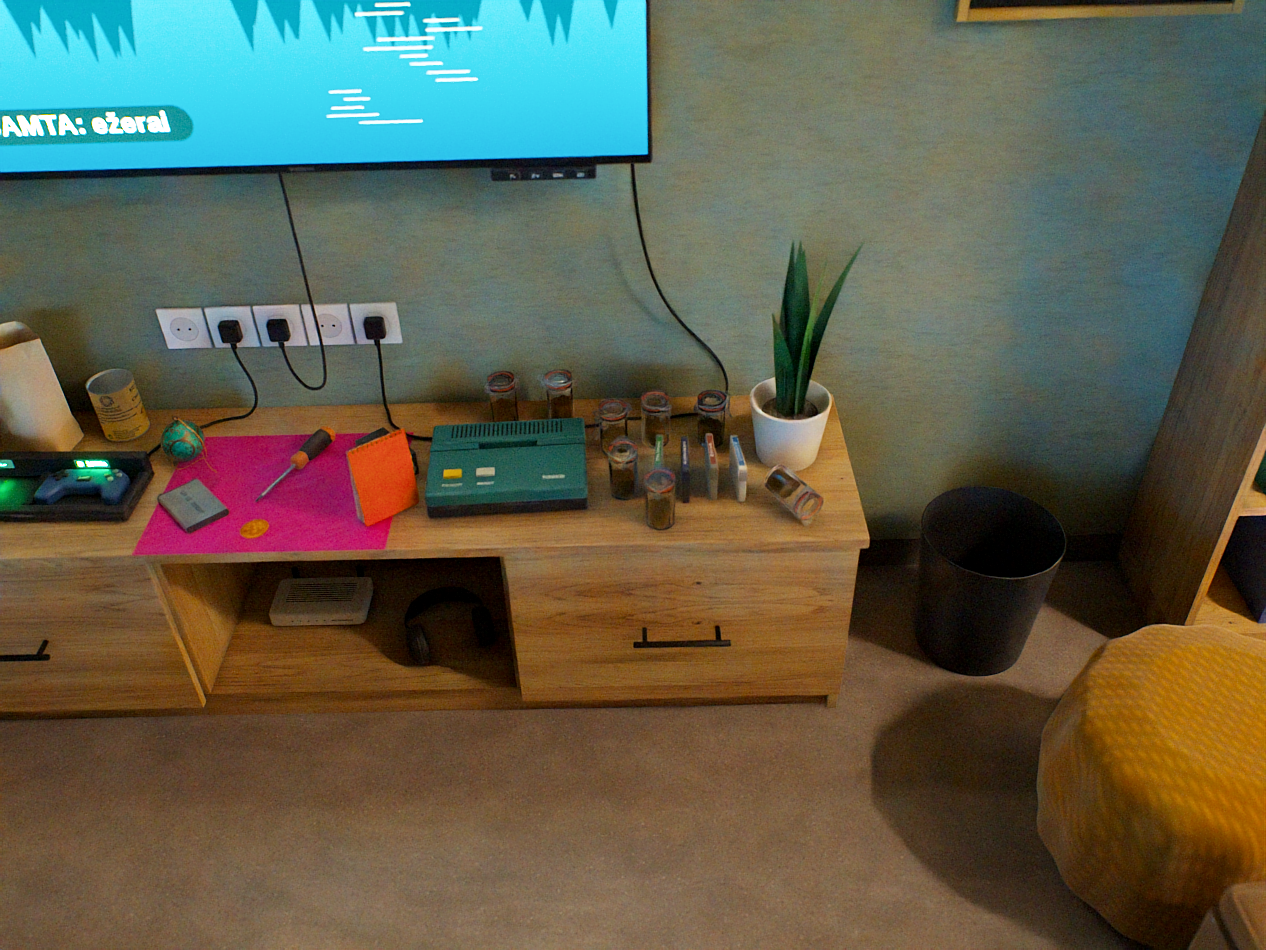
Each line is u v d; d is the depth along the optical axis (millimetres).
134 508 1916
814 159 1855
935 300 2021
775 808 1953
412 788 2006
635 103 1716
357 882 1863
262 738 2104
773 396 1970
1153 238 1946
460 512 1866
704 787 1991
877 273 1987
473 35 1652
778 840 1903
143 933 1802
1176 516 2132
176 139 1749
